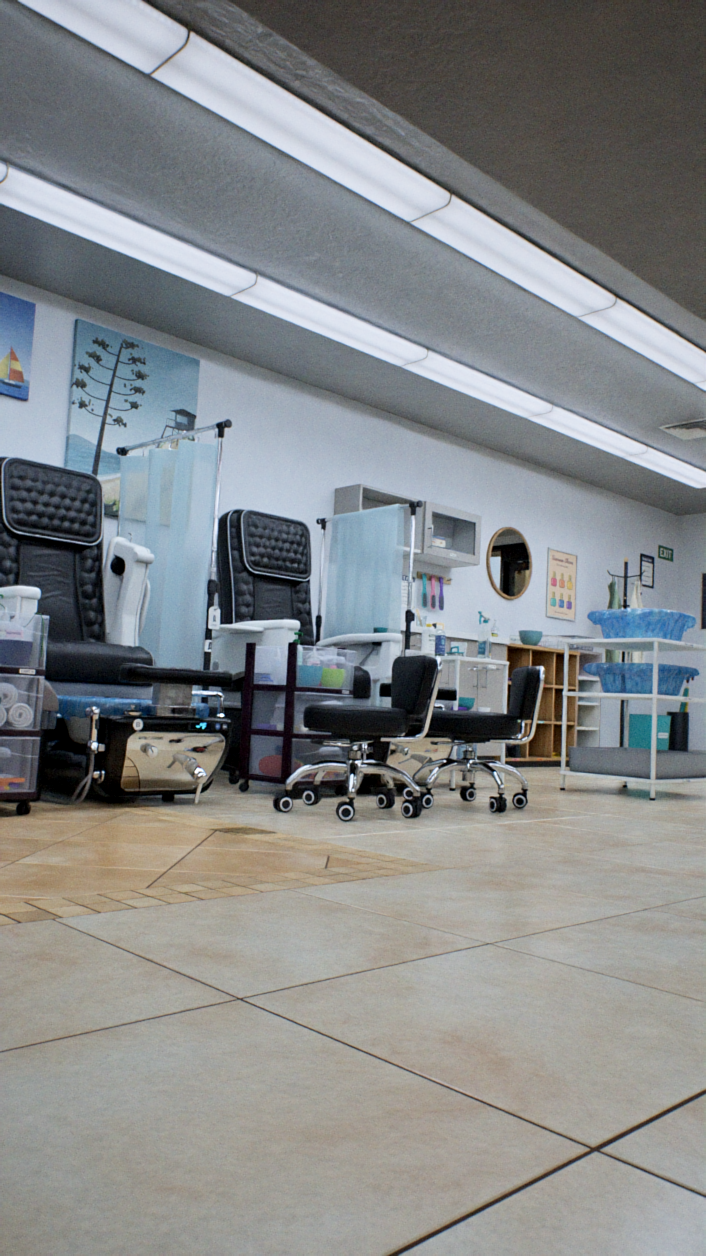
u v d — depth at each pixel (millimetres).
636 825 3540
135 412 5120
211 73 2994
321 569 5887
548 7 2505
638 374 5583
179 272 4411
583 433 6607
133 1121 881
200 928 1630
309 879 2133
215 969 1388
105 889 1914
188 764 3423
